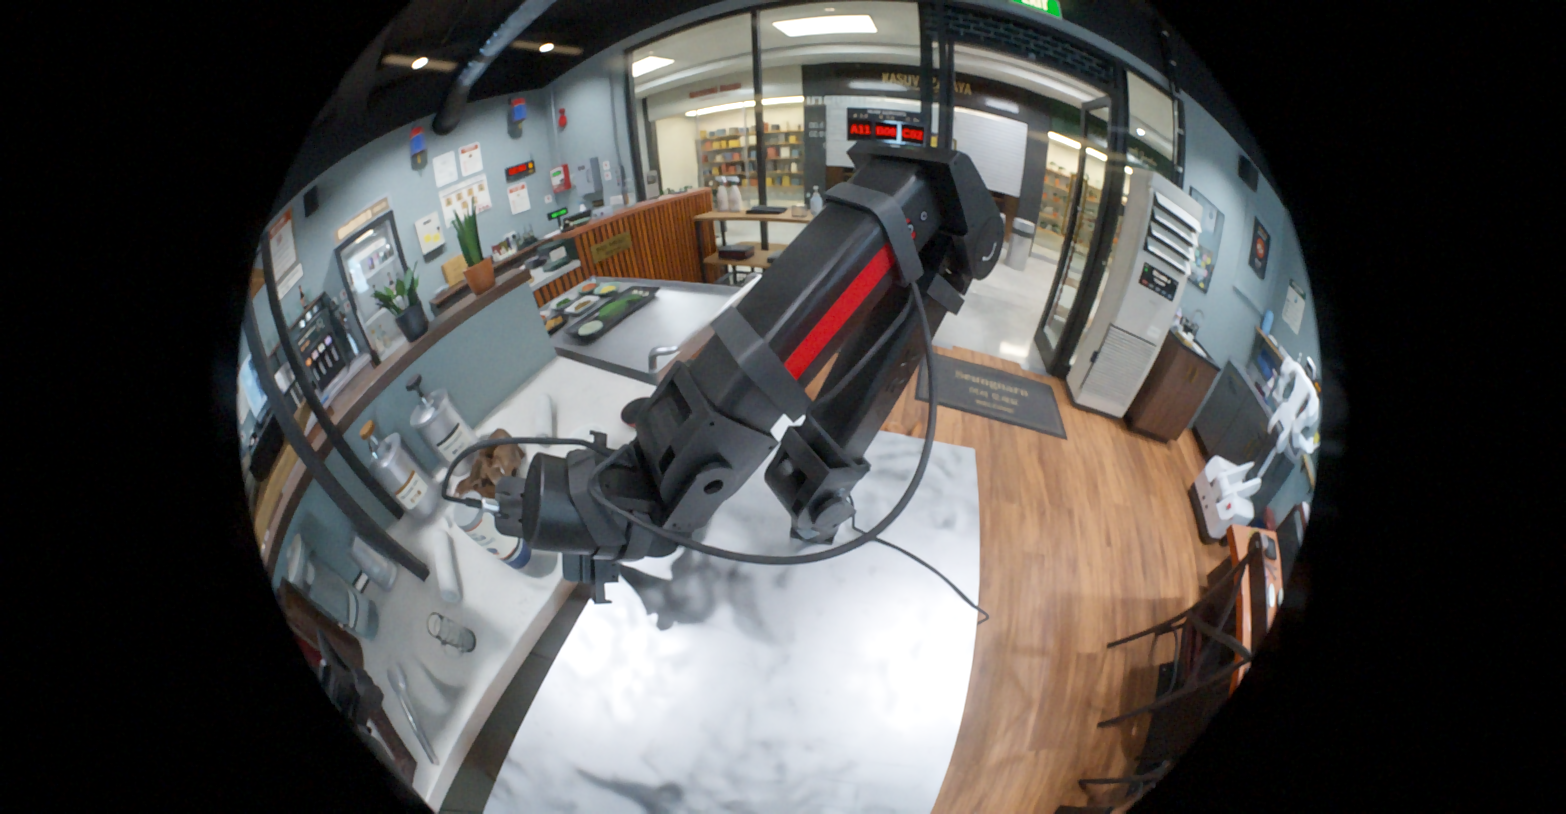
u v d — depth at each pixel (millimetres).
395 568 263
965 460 461
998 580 1064
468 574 314
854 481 305
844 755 186
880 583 334
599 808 105
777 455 314
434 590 272
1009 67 2224
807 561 127
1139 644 565
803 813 133
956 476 440
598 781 136
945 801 395
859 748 191
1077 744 360
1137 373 1395
